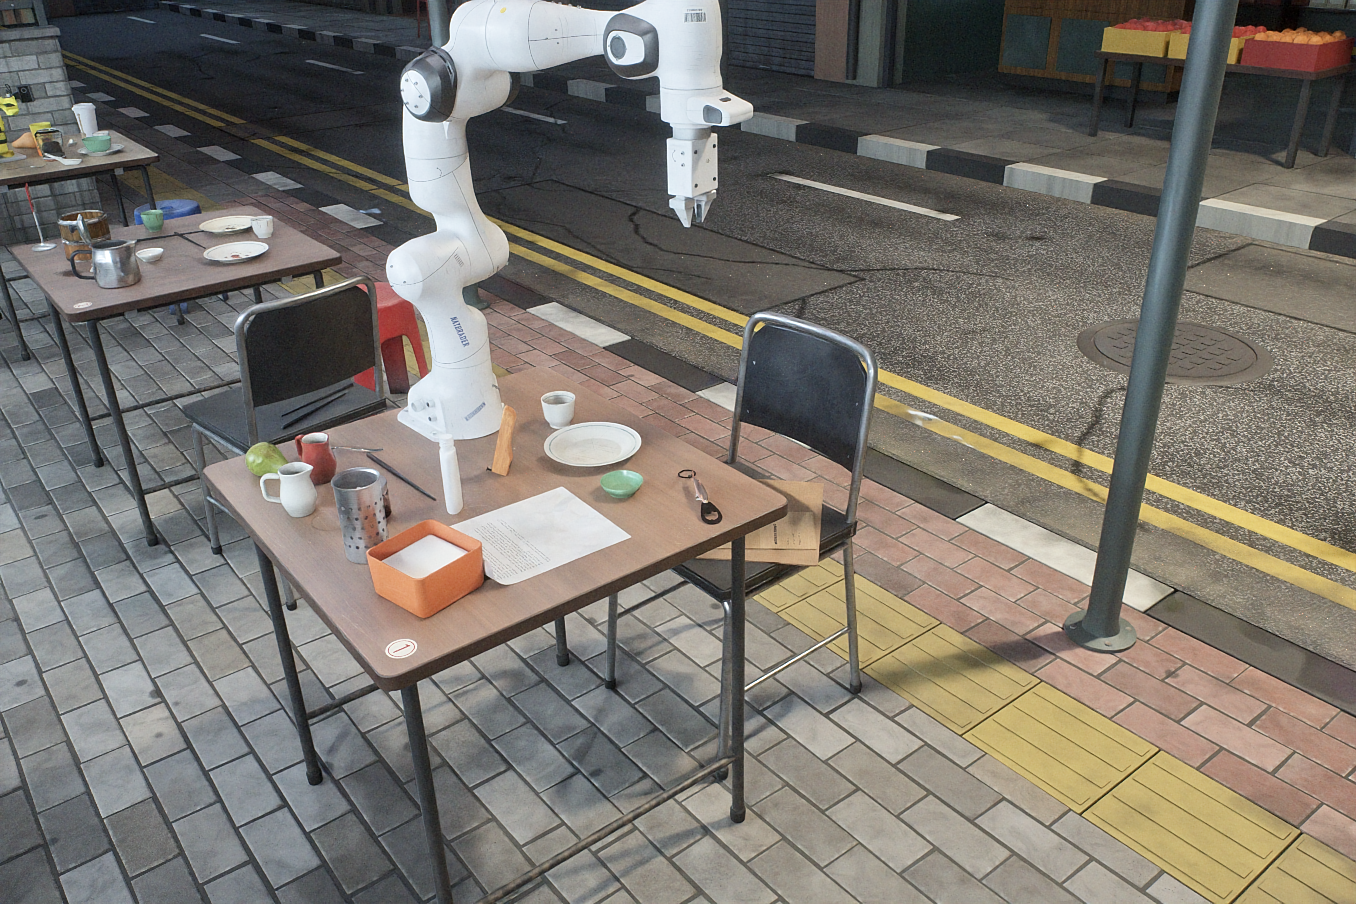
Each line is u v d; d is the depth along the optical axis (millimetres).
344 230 6254
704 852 2155
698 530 1787
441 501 1896
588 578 1672
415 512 1865
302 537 1802
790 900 2047
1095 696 2531
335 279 5455
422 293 1936
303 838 2216
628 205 6553
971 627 2781
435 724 2508
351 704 2579
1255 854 2114
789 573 2255
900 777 2320
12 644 2824
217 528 3320
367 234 6167
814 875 2096
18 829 2256
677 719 2499
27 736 2511
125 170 4570
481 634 1553
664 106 1551
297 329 2661
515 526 1813
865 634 2761
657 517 1828
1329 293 4865
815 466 3563
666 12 1491
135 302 2911
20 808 2309
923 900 2038
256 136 8795
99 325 4955
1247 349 4306
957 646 2707
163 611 2943
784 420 2467
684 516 1828
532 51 1672
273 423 2858
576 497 1894
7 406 4174
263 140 8652
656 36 1511
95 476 3645
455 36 1732
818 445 2400
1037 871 2093
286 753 2438
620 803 2275
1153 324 2337
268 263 3167
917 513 3285
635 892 2073
